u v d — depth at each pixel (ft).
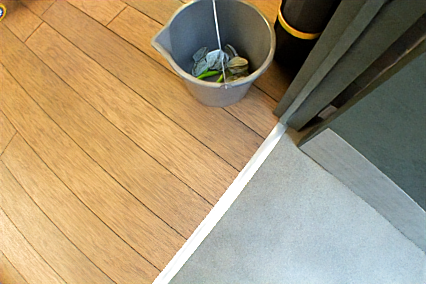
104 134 2.857
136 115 2.906
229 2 2.324
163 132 2.871
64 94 2.952
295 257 2.622
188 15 2.363
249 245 2.646
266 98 2.967
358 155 2.022
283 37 2.599
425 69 0.943
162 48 2.153
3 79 3.000
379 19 1.070
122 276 2.553
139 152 2.823
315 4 1.946
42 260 2.549
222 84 2.039
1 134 2.840
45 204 2.683
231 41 2.873
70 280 2.518
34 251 2.566
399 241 2.649
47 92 2.957
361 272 2.582
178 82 2.991
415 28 1.175
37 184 2.727
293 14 2.212
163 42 2.232
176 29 2.352
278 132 2.883
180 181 2.769
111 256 2.593
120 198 2.721
